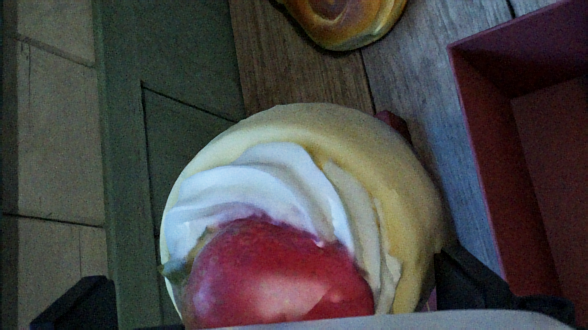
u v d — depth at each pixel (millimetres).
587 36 387
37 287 366
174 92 534
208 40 605
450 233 469
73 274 389
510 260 343
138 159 462
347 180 159
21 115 400
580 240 417
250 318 143
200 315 147
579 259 415
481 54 391
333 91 556
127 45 497
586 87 438
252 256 149
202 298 148
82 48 466
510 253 347
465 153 478
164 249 182
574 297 411
